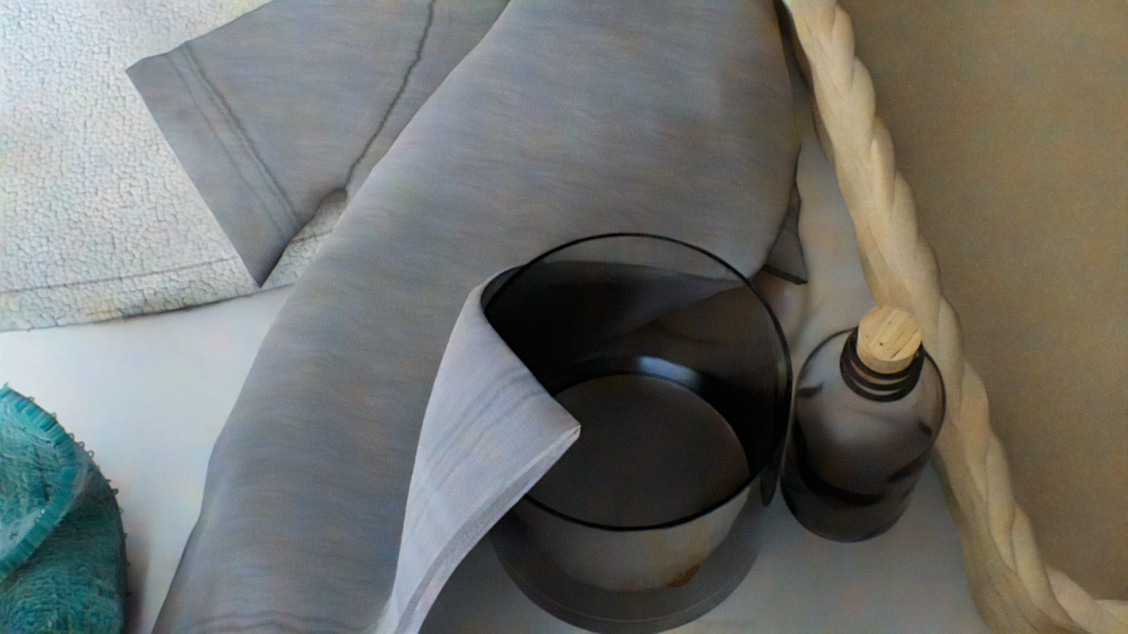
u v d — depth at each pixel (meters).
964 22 0.557
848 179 0.507
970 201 0.524
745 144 0.522
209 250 0.527
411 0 0.564
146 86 0.549
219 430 0.503
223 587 0.435
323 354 0.483
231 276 0.522
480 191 0.508
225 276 0.522
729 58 0.530
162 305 0.518
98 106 0.554
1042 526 0.473
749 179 0.520
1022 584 0.407
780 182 0.523
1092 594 0.463
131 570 0.483
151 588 0.480
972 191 0.526
